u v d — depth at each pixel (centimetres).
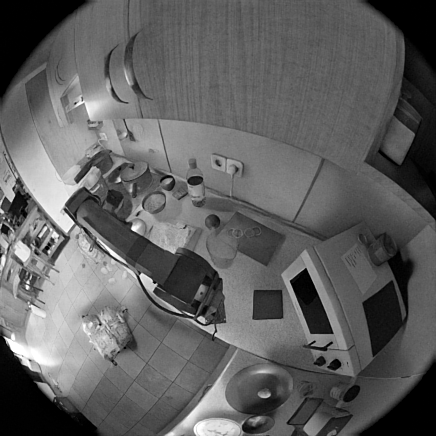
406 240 39.7
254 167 65.4
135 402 56.3
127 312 120.8
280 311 52.8
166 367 91.9
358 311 28.7
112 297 127.7
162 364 93.3
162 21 9.2
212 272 25.2
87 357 75.0
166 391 74.6
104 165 103.2
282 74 12.1
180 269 21.1
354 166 15.0
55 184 127.8
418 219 30.7
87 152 106.8
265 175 65.4
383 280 32.5
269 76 13.0
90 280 134.7
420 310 15.9
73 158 104.4
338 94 10.5
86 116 96.3
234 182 77.9
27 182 79.2
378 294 29.9
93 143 112.9
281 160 56.3
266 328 49.6
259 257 66.7
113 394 54.2
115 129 94.3
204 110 20.3
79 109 57.6
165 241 68.2
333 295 33.1
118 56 15.5
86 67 18.4
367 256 38.6
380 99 7.6
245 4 5.8
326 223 64.8
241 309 54.6
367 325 25.3
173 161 89.6
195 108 20.7
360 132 11.8
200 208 84.3
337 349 27.1
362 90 8.4
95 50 13.6
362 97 8.9
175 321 121.5
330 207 58.0
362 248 40.6
